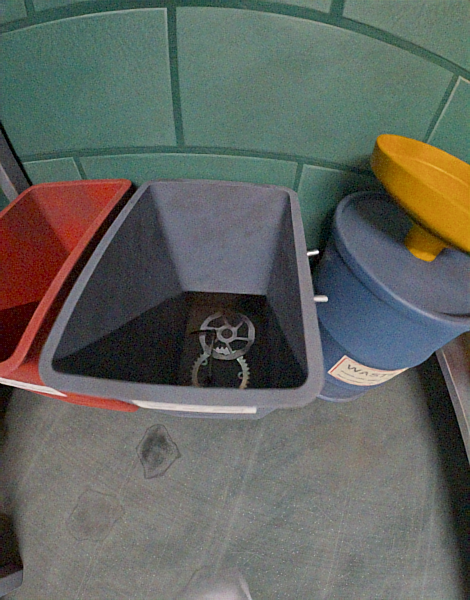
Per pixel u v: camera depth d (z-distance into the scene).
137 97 0.269
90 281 0.232
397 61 0.251
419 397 0.619
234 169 0.396
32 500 0.289
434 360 0.706
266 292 0.628
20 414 0.383
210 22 0.205
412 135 0.347
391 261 0.291
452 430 0.566
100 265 0.250
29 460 0.335
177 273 0.546
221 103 0.299
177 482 0.406
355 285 0.285
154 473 0.406
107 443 0.416
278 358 0.379
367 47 0.239
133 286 0.339
